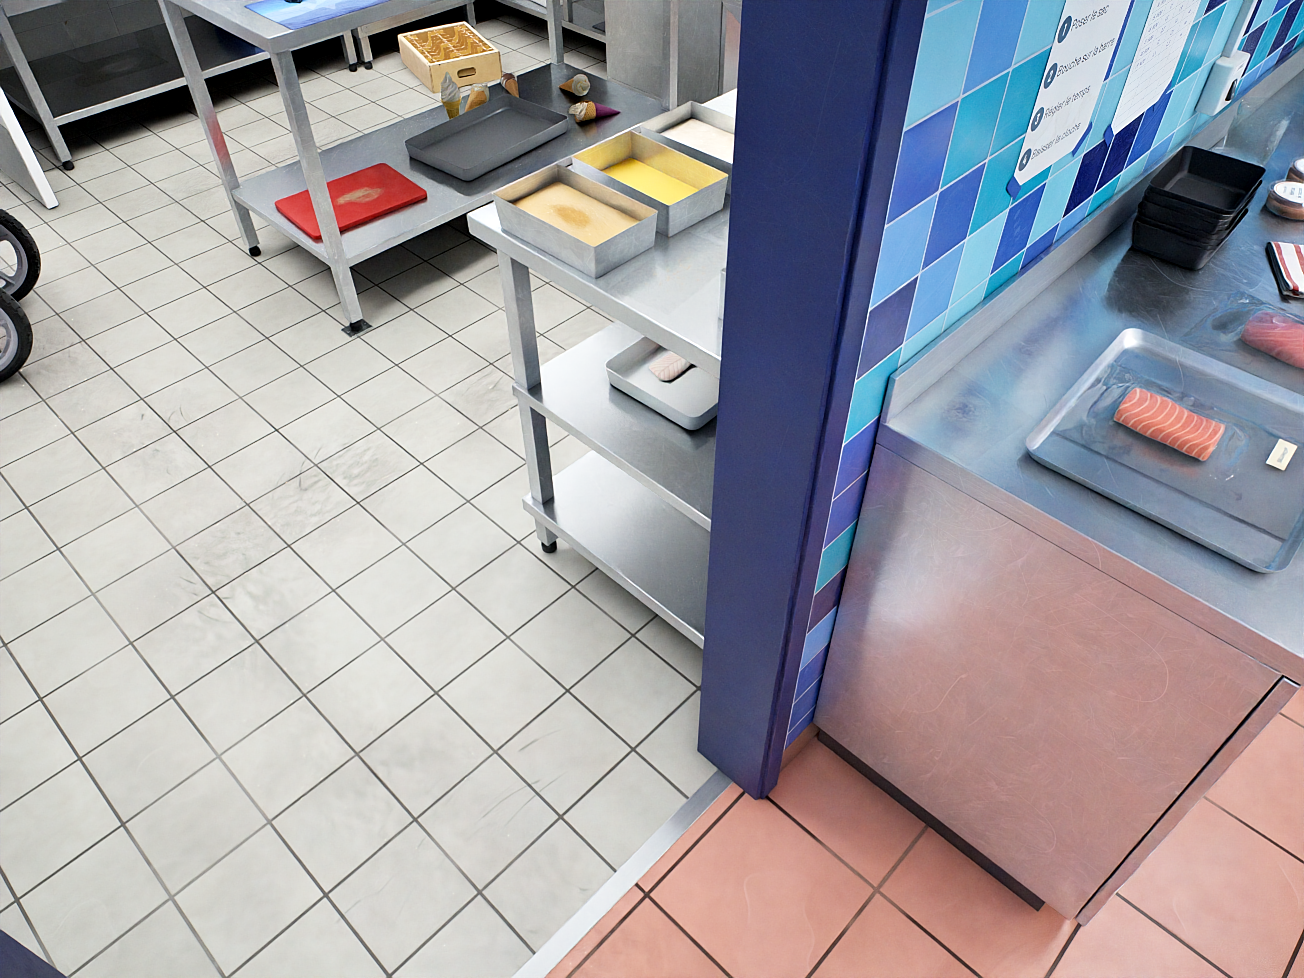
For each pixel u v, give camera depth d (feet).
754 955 5.418
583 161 5.646
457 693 6.633
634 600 7.207
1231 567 3.644
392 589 7.279
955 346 4.380
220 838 5.896
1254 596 3.545
